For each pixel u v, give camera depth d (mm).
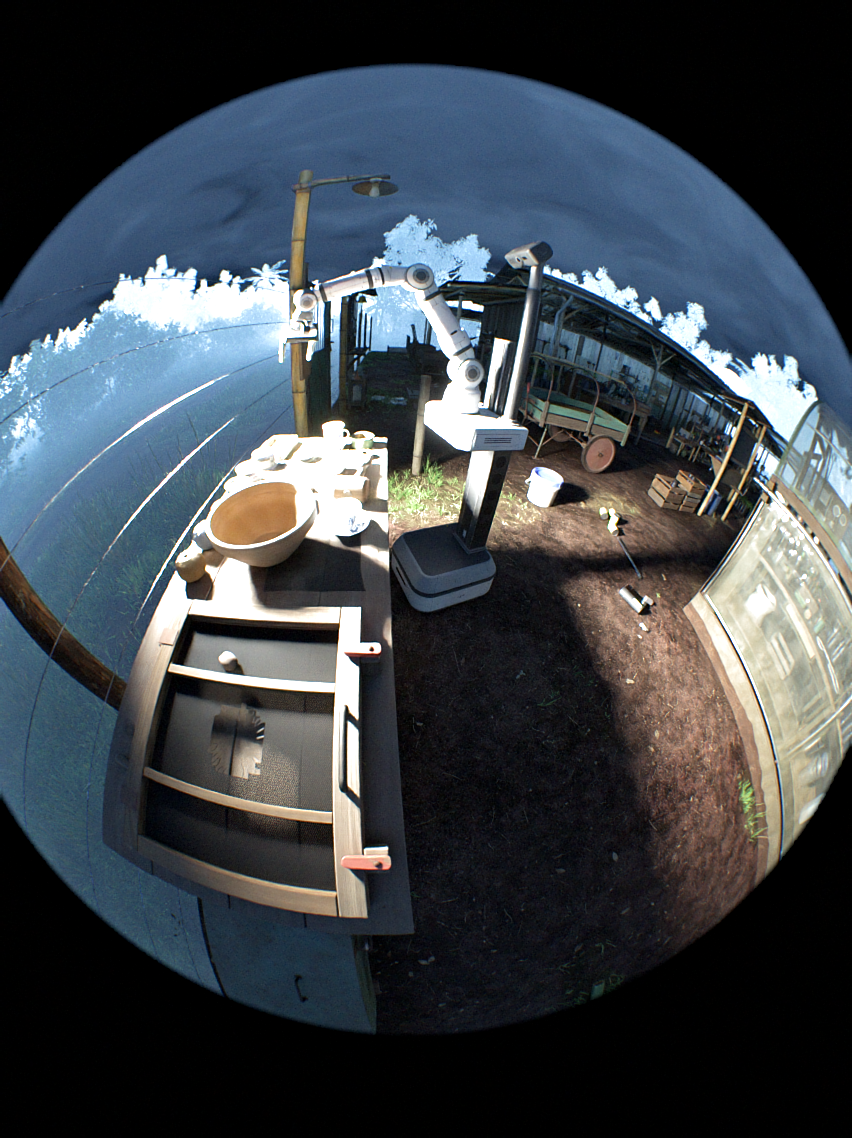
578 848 676
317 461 1121
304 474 1038
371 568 719
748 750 699
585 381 4815
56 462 3294
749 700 889
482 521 1469
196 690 404
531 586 1813
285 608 542
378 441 1306
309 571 693
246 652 514
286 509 772
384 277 668
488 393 1137
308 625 530
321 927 161
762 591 1137
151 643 474
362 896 197
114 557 1444
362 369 7456
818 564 484
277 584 653
